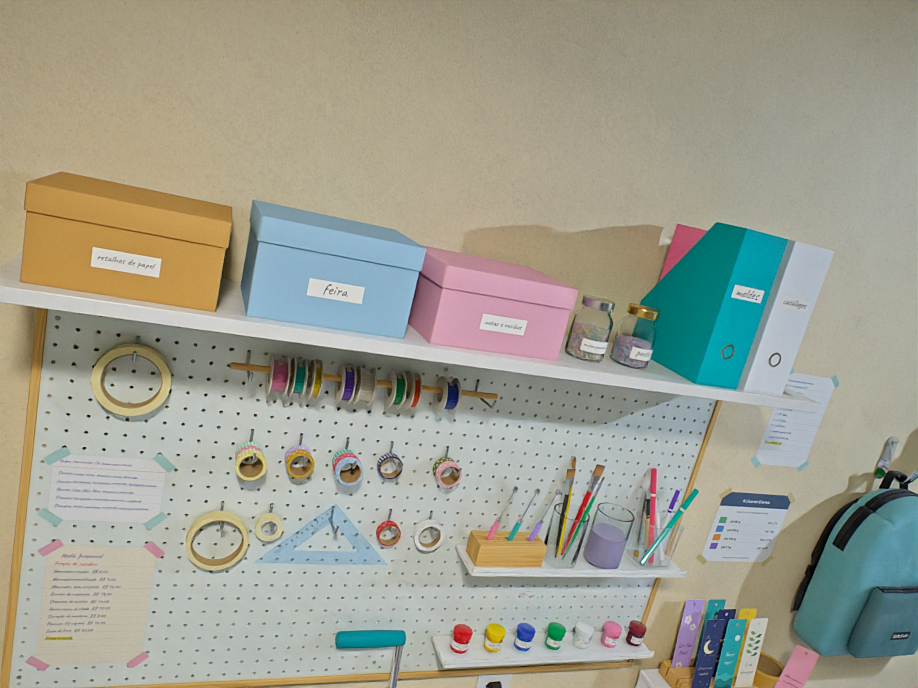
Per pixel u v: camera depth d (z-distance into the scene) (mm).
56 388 963
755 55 1203
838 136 1315
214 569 1094
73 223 760
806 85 1257
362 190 1046
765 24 1192
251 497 1108
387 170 1050
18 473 1002
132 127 921
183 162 954
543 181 1140
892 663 1914
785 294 1112
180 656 1150
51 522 1014
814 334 1447
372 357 1106
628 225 1219
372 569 1225
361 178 1041
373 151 1035
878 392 1566
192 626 1141
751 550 1580
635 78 1141
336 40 973
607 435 1312
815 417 1521
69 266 771
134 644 1115
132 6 881
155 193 897
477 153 1089
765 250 1072
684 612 1520
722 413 1426
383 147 1038
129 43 892
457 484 1232
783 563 1632
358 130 1018
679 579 1530
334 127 1006
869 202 1390
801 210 1338
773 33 1202
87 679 1107
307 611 1206
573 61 1097
